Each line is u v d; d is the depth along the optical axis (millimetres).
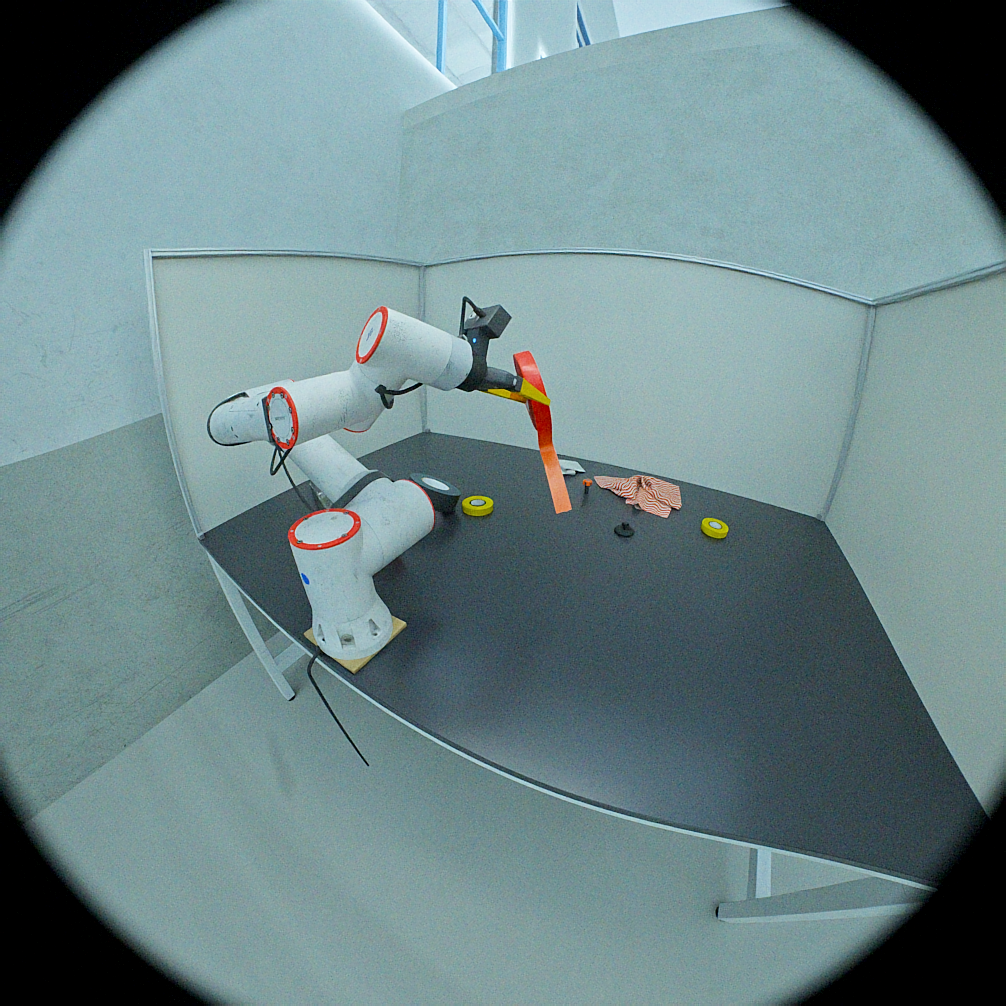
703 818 281
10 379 379
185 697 1014
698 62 579
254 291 775
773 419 997
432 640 591
